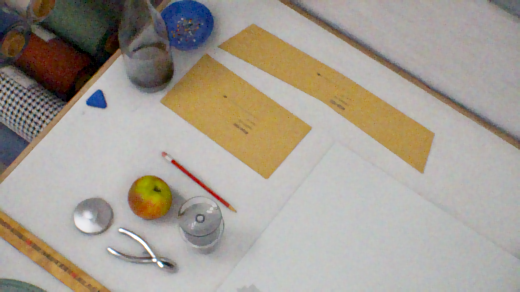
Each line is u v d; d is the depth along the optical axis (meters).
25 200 1.919
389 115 1.982
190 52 2.048
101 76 2.028
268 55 2.041
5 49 2.001
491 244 1.868
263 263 1.859
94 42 2.334
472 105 1.983
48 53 2.317
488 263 1.853
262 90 2.010
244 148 1.957
